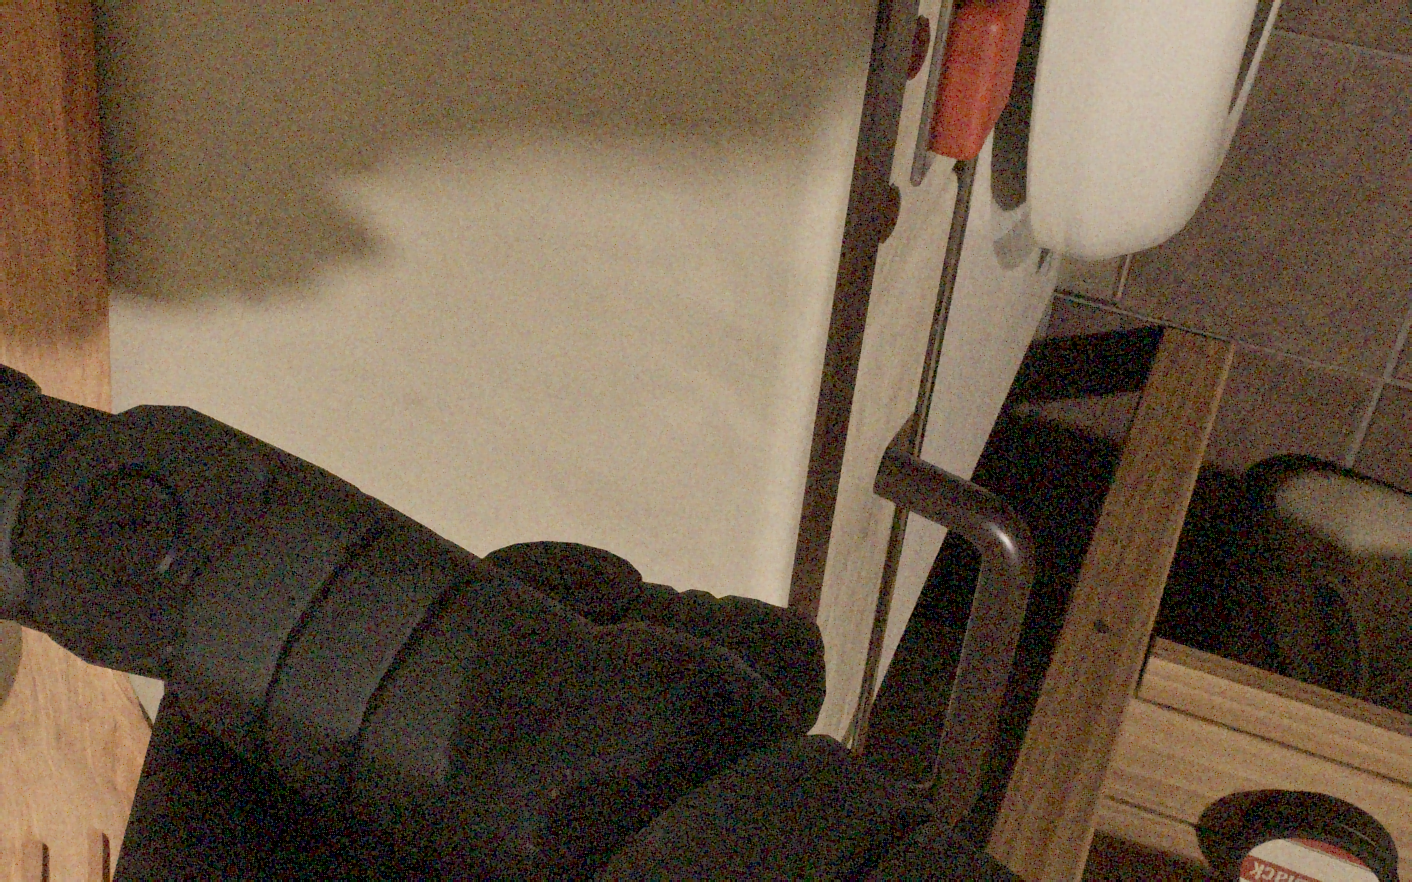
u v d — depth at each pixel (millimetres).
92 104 276
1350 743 989
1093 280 643
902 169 323
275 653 115
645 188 257
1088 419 1297
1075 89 447
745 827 100
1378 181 1129
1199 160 494
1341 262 1166
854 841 100
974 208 466
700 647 112
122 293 305
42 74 269
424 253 278
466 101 259
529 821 105
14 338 301
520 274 274
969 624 418
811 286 259
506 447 295
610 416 284
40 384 305
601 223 263
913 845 101
